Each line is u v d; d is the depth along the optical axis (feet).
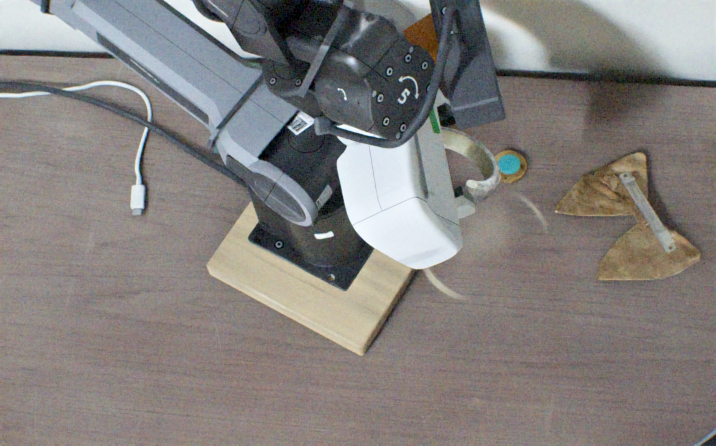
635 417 3.158
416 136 2.808
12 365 3.396
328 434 3.220
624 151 3.521
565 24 3.505
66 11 3.108
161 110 3.739
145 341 3.392
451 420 3.205
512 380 3.239
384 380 3.274
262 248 3.416
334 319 3.302
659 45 3.532
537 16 3.490
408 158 2.656
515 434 3.170
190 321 3.407
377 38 2.393
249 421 3.257
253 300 3.419
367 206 2.676
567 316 3.306
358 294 3.329
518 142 3.568
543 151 3.546
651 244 3.355
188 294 3.446
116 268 3.505
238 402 3.285
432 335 3.320
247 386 3.303
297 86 2.574
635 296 3.313
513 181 3.497
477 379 3.250
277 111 3.028
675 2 3.352
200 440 3.245
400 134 2.499
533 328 3.300
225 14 2.495
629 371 3.217
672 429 3.132
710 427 3.123
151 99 3.762
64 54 3.951
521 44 3.617
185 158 3.652
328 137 2.991
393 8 2.975
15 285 3.511
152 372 3.348
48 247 3.559
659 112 3.569
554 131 3.573
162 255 3.511
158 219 3.566
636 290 3.321
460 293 3.368
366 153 2.723
